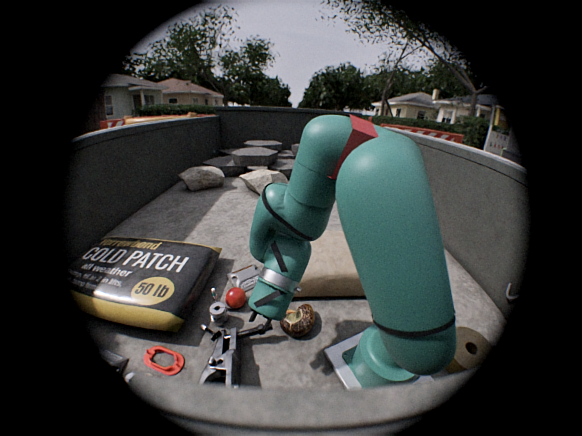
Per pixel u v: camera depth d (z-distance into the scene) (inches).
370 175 5.98
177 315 17.99
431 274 6.15
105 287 18.49
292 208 12.22
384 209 5.96
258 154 60.06
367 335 16.14
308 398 2.28
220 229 35.82
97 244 24.54
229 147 91.09
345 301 23.45
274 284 14.05
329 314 21.81
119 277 19.83
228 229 35.96
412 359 7.58
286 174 61.68
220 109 82.81
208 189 52.57
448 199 33.33
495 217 23.90
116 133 32.37
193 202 45.15
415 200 5.72
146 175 42.45
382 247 6.37
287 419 2.06
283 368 16.64
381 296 7.18
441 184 35.18
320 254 24.82
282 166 63.37
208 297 22.86
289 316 20.37
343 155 8.92
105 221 31.79
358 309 22.51
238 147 91.14
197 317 20.44
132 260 22.22
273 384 15.43
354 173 6.31
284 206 12.53
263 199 12.93
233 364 14.94
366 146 6.55
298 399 2.27
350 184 6.43
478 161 26.64
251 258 29.38
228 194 50.19
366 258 6.94
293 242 14.94
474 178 27.66
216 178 51.50
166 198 46.46
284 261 14.49
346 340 18.70
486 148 157.73
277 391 2.35
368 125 9.20
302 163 10.90
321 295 23.18
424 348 7.09
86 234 27.70
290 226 12.74
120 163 34.47
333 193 11.62
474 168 27.61
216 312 19.01
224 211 42.01
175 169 54.41
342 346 18.15
